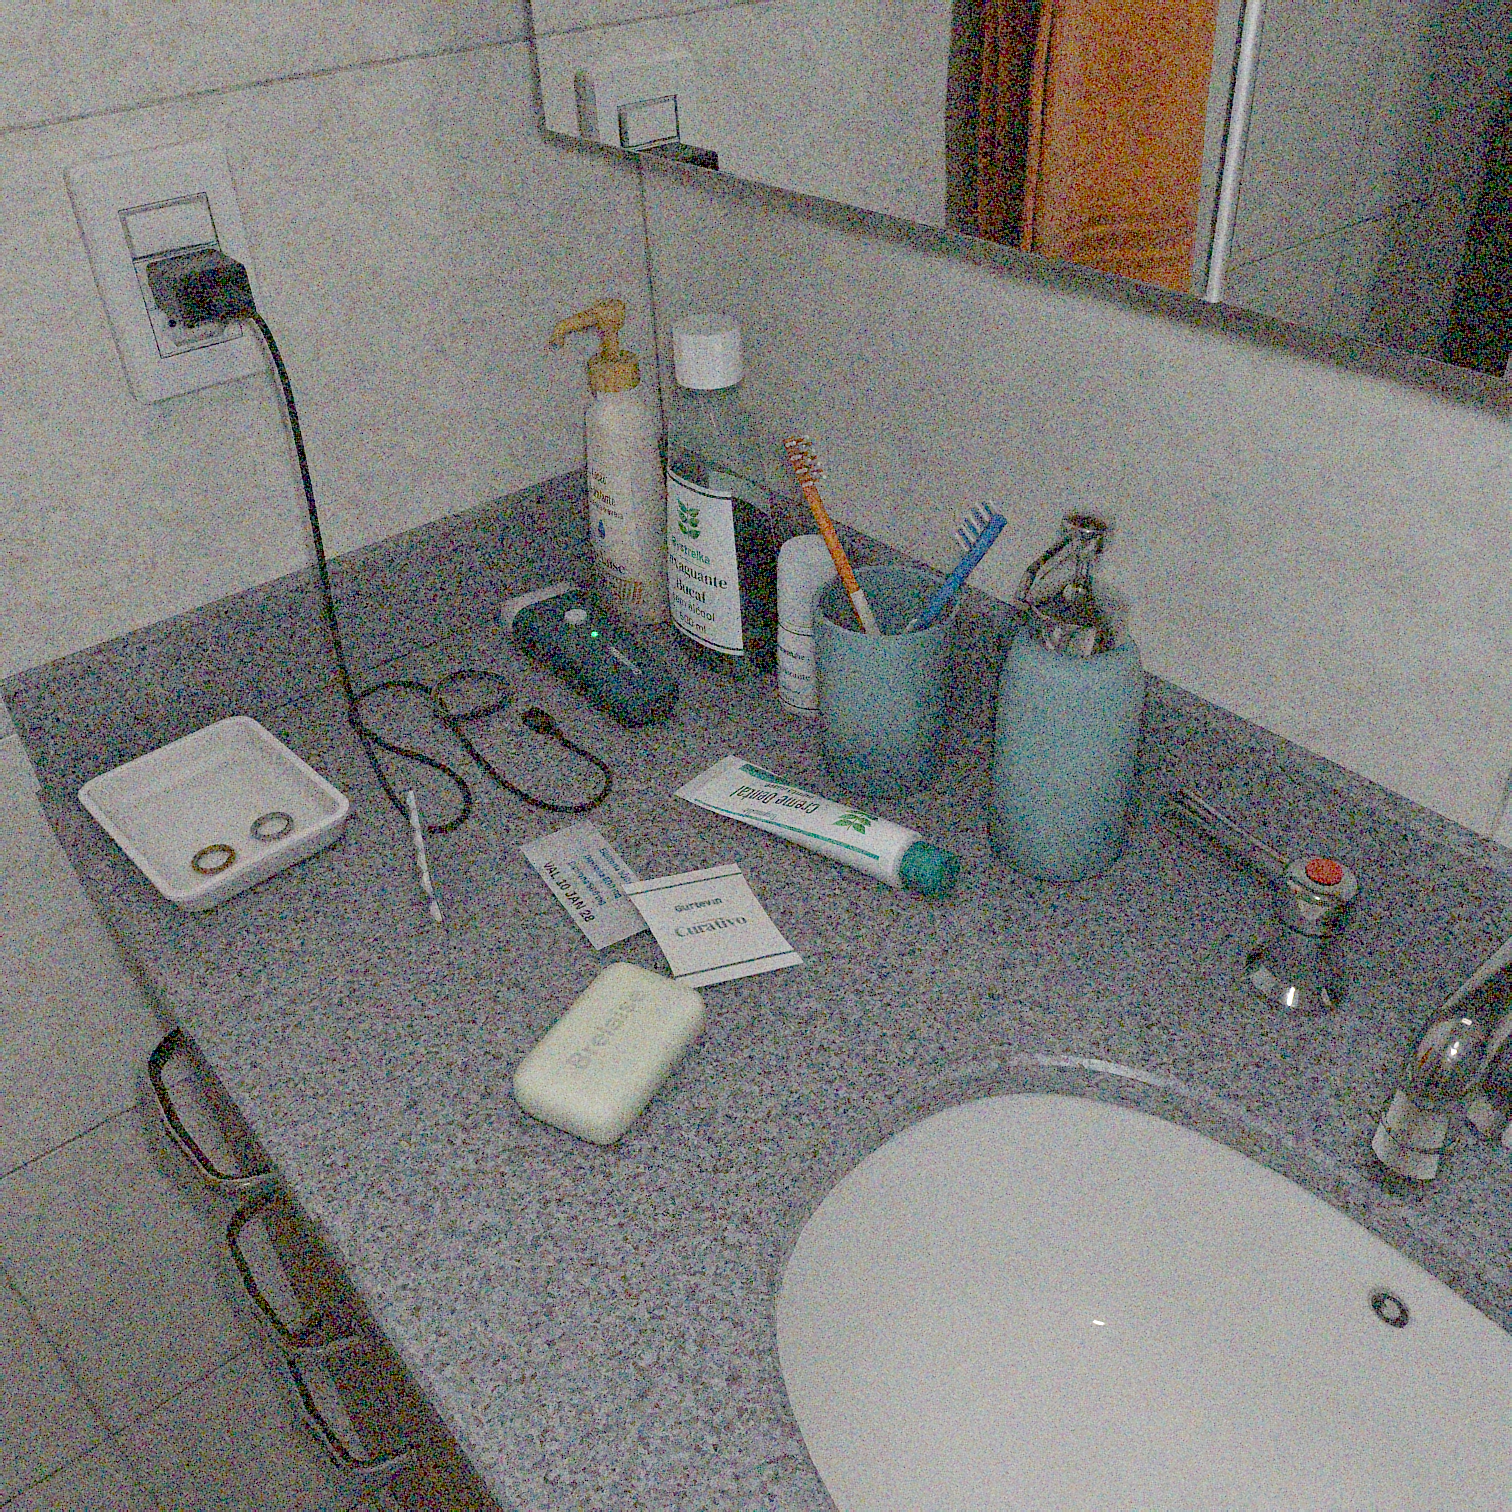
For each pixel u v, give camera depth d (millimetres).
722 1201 537
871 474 804
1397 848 599
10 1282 912
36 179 645
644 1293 505
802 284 783
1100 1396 627
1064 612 607
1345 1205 542
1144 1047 591
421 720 819
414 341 809
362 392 802
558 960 650
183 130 678
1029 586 564
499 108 780
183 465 752
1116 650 619
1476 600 543
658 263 884
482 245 811
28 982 826
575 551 933
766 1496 443
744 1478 448
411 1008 628
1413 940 613
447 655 878
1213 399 601
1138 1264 641
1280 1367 608
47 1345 956
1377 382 538
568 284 860
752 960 638
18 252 654
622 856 710
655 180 850
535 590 925
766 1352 484
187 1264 1010
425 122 756
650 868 701
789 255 781
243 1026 623
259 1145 579
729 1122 568
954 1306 652
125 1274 975
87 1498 1047
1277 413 579
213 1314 1049
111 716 768
